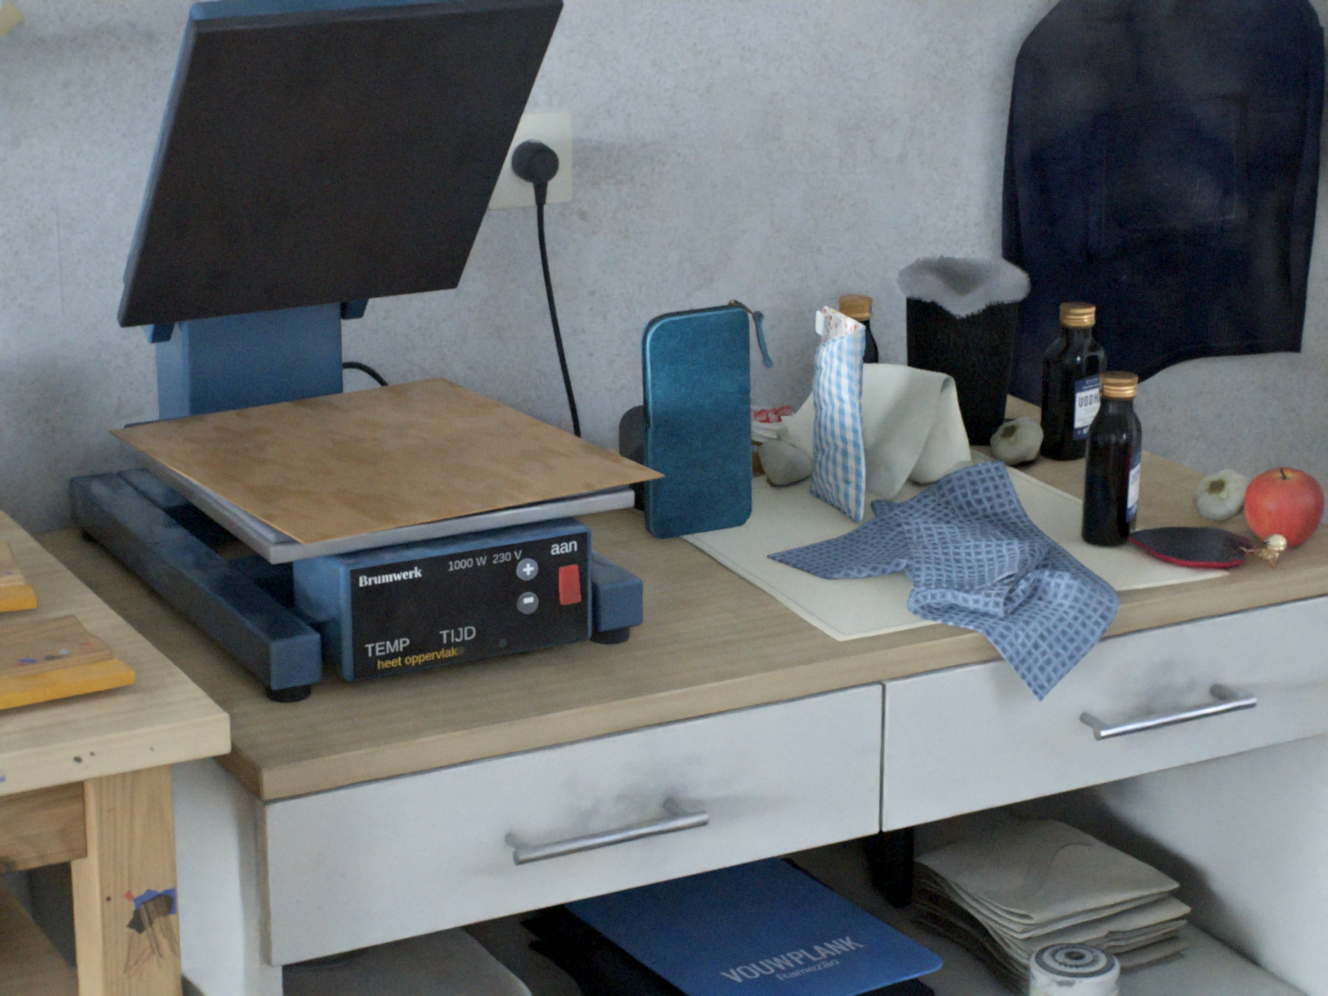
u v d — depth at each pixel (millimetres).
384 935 2144
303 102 2242
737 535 2555
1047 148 2959
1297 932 2678
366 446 2354
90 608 2136
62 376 2562
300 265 2403
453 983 2530
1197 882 2798
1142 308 3071
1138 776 2858
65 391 2567
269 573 2311
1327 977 2650
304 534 2142
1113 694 2409
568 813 2192
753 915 2681
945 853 2785
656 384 2507
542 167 2692
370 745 2106
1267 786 2687
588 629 2265
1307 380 3225
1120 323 3056
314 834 2096
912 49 2881
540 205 2709
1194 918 2810
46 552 2256
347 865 2115
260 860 2094
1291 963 2692
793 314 2895
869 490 2667
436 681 2226
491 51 2278
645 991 2553
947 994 2675
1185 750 2461
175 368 2509
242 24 2152
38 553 2254
